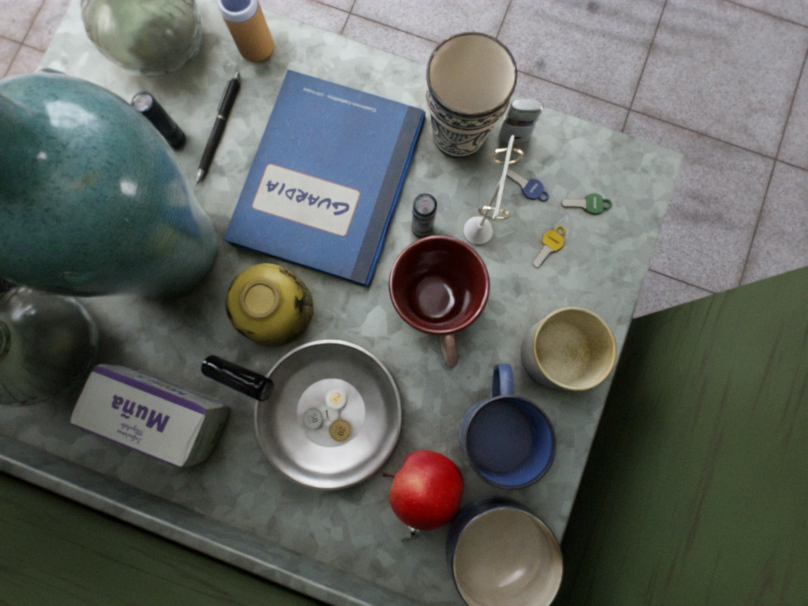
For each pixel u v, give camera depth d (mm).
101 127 382
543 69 1490
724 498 404
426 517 509
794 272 421
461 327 509
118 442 512
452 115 513
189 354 595
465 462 578
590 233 616
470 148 598
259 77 644
